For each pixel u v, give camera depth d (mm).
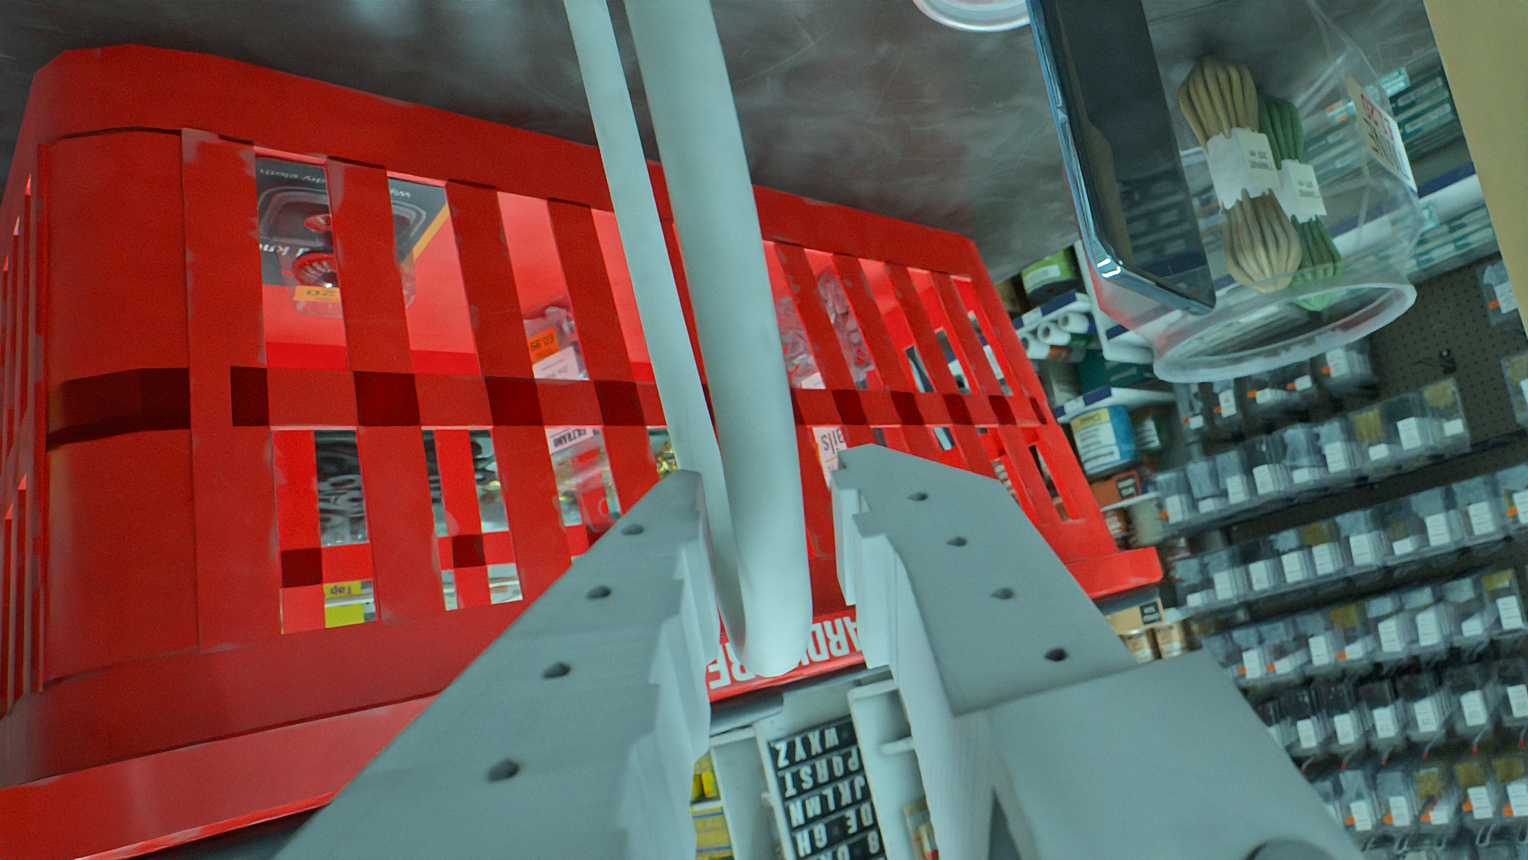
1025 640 77
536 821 56
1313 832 54
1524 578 2099
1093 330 2326
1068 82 208
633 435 316
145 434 223
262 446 237
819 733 3126
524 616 72
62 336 227
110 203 238
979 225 506
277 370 245
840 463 101
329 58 274
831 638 332
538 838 55
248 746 204
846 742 3219
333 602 506
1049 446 501
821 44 326
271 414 241
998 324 507
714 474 145
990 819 59
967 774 65
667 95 75
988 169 447
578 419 304
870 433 402
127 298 232
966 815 67
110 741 203
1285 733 2145
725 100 78
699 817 3228
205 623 216
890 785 2853
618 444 311
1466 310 2117
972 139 416
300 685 225
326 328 420
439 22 272
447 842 54
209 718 211
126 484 219
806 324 397
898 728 2936
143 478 220
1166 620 2215
